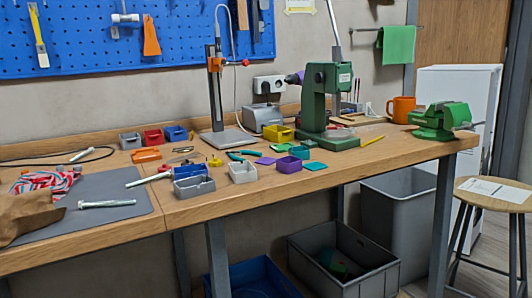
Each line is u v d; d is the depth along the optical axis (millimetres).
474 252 1952
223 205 737
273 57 1463
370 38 1689
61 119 1186
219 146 1080
